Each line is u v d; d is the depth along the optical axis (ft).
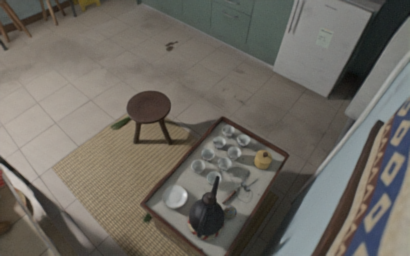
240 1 7.050
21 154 5.514
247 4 6.963
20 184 4.371
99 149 5.703
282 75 7.713
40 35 8.727
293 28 6.365
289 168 5.611
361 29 5.244
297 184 5.365
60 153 5.601
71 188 5.065
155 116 5.015
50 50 8.117
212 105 6.771
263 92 7.185
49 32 8.857
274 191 5.242
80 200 4.918
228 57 8.200
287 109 6.788
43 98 6.681
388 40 6.354
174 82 7.307
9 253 2.201
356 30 5.334
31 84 7.028
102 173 5.321
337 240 1.216
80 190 5.048
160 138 5.970
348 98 7.186
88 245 4.385
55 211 4.740
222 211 3.162
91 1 9.873
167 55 8.129
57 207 4.796
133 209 4.857
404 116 1.345
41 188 5.025
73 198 4.944
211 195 2.629
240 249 4.472
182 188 3.577
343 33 5.584
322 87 6.835
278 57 7.197
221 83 7.364
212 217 2.981
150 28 9.140
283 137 6.168
